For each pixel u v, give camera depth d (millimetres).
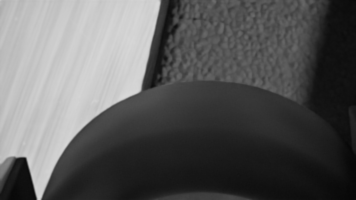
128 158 111
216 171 110
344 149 126
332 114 296
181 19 283
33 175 285
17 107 282
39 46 281
